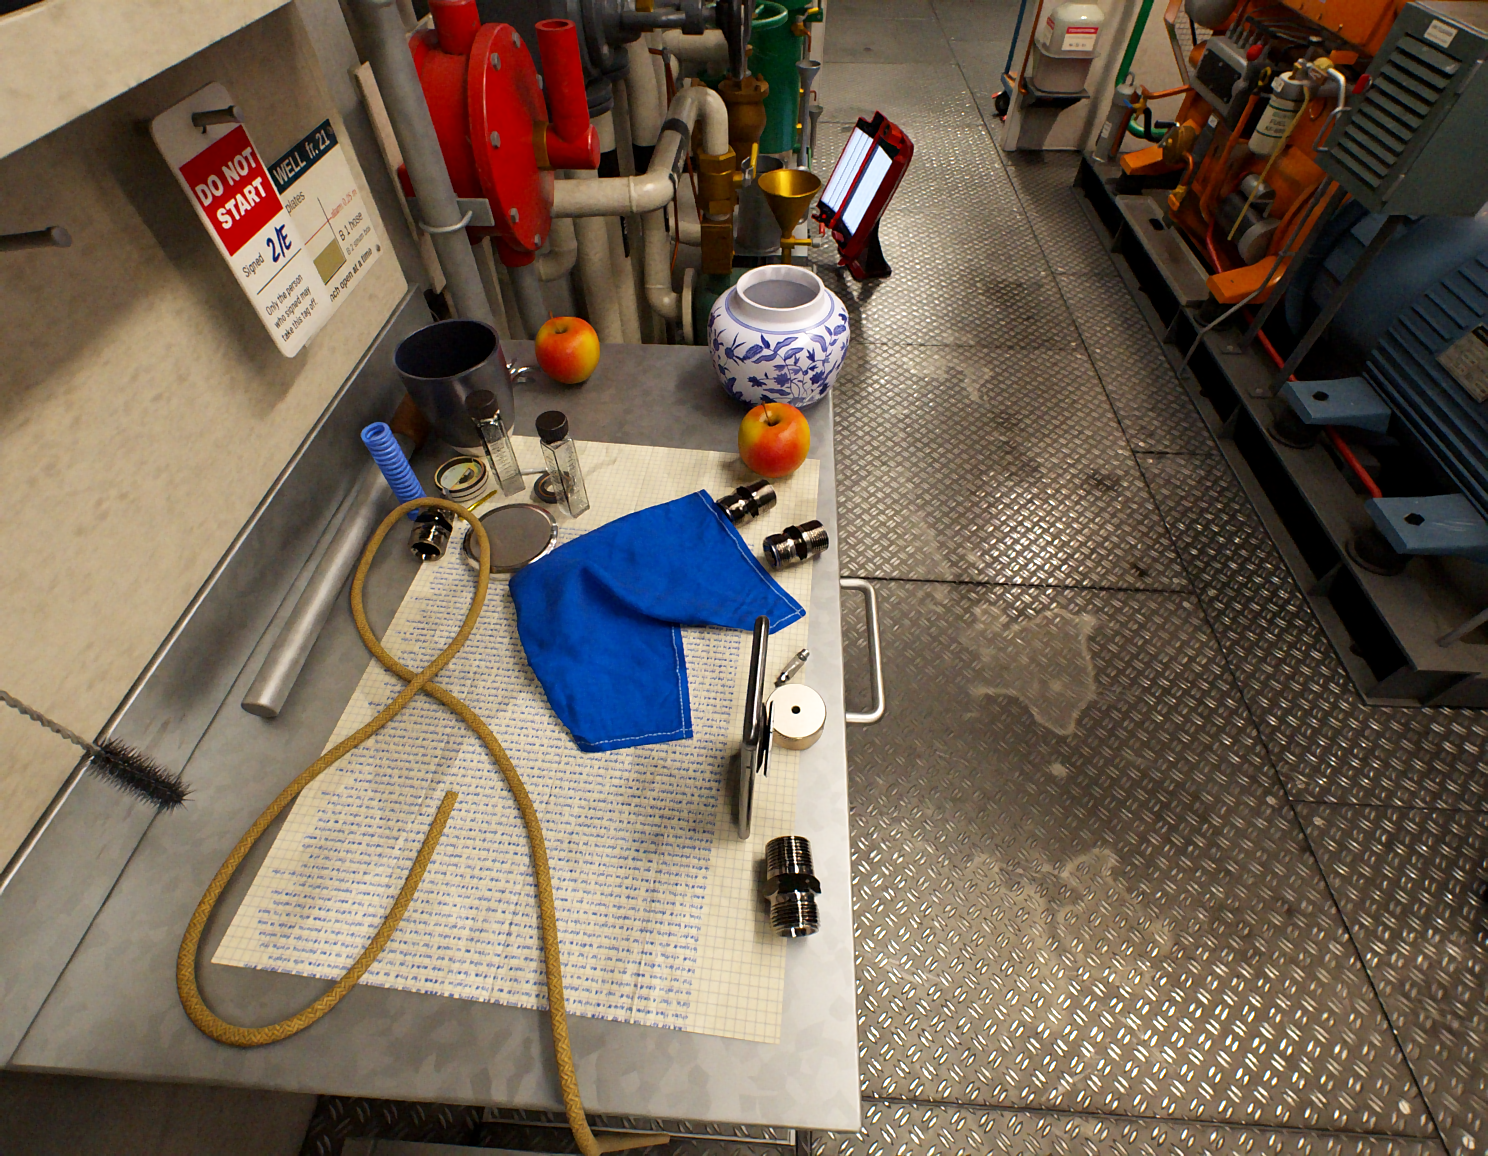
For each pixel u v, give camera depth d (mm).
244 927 367
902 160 2172
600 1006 344
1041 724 1396
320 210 530
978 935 1154
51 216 336
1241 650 1506
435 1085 325
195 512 428
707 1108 319
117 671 381
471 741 433
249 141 412
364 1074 327
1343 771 1333
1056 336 2277
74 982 351
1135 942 1147
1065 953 1137
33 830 341
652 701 449
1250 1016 1081
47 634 343
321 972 353
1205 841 1250
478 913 371
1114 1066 1041
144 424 391
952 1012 1085
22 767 334
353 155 569
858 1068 329
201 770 422
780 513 557
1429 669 1304
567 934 364
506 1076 327
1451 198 1413
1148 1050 1053
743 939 362
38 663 339
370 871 384
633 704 447
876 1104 1013
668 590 494
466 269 671
